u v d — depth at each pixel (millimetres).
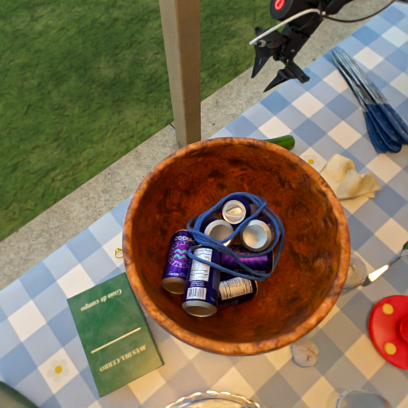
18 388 699
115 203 1661
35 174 1764
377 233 800
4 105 1930
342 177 845
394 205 824
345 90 952
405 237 795
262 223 663
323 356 707
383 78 963
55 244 1593
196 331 616
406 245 783
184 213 785
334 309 740
